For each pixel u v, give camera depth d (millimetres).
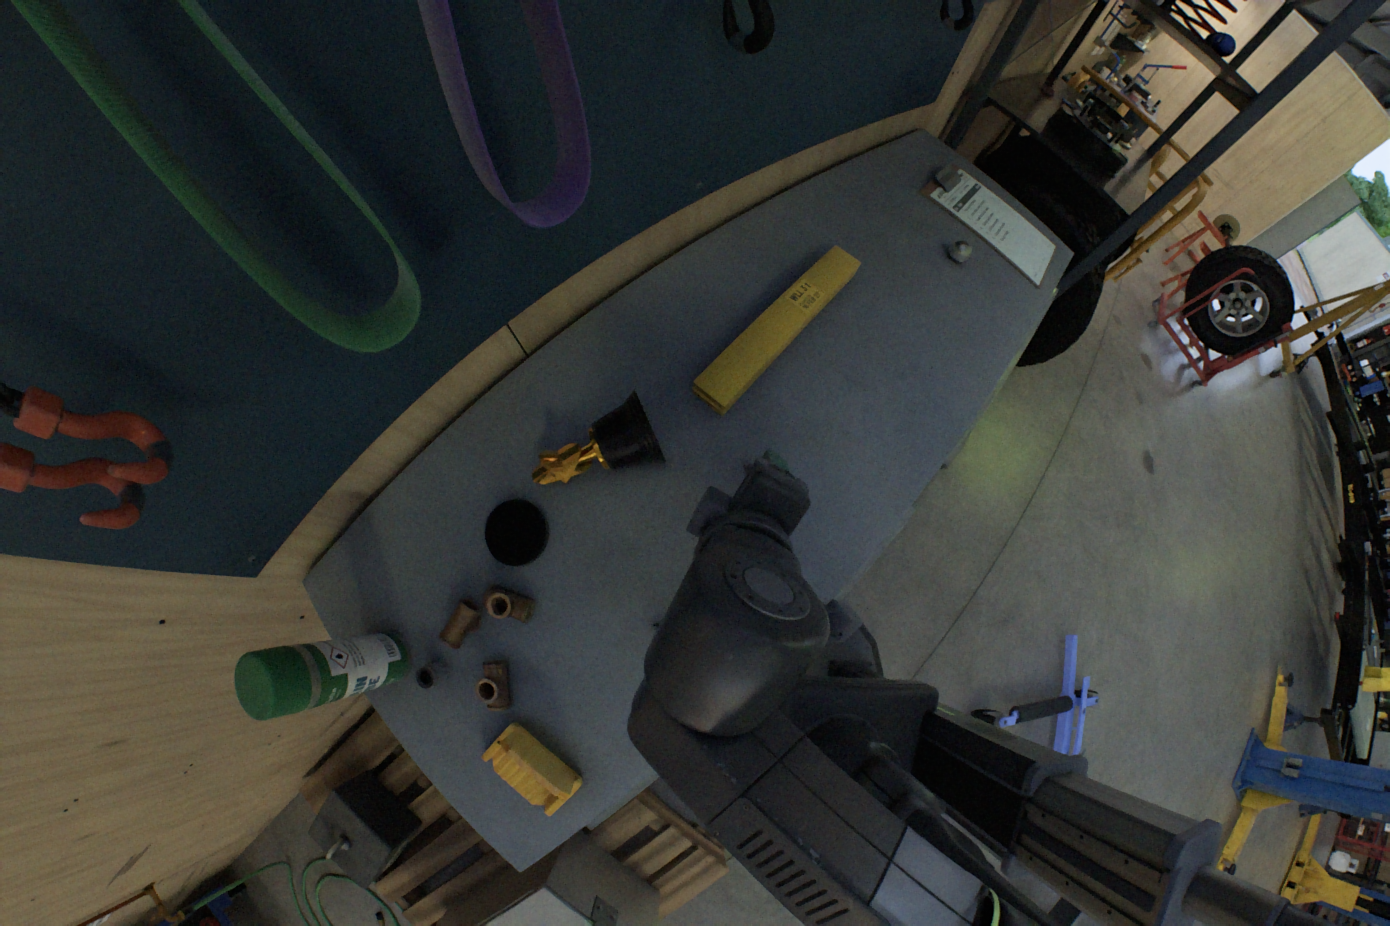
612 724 408
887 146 730
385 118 172
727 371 497
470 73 189
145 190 76
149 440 127
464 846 866
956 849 221
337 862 632
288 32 85
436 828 961
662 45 268
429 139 209
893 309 589
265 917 630
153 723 231
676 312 552
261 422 243
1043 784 321
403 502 451
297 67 104
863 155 706
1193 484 1663
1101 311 1923
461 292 351
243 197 131
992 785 383
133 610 180
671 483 488
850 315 577
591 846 897
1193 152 1868
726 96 375
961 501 1476
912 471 518
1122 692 1295
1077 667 1321
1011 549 1441
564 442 490
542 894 630
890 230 642
